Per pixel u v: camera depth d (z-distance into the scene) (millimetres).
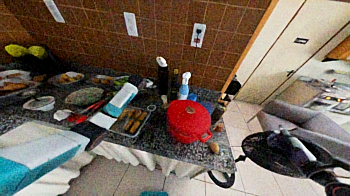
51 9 612
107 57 784
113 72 858
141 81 455
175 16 521
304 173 258
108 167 1078
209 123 430
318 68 1759
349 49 1377
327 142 959
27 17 687
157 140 476
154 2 500
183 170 763
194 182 1072
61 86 671
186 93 618
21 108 520
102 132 340
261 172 1244
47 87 683
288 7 1345
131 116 549
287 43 1607
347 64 1640
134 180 1019
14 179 146
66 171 822
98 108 576
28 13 666
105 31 647
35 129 598
